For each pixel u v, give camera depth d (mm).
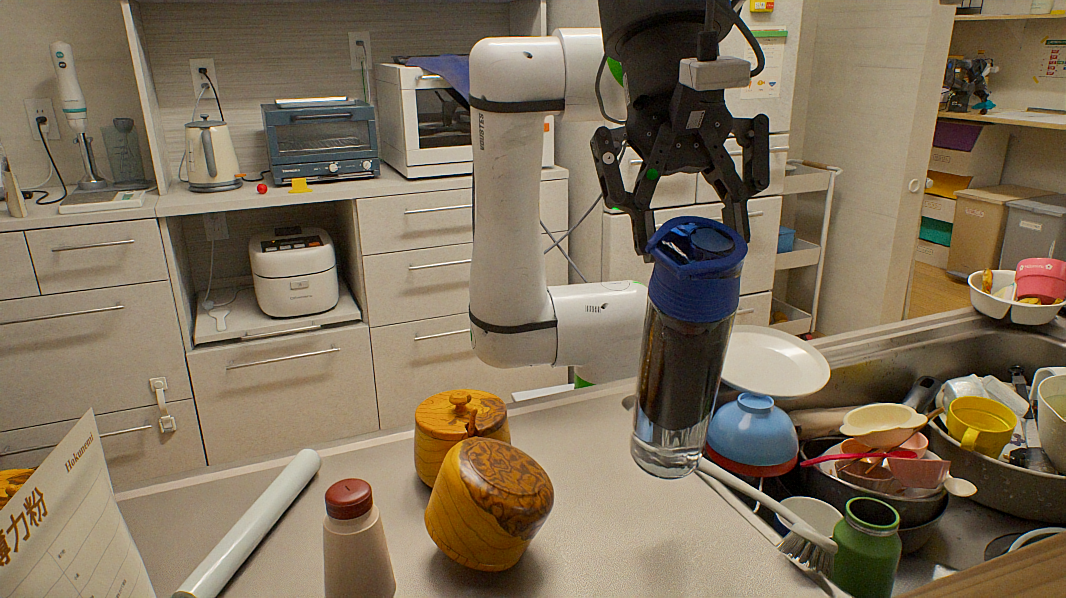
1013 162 4005
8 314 1837
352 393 2268
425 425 750
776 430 910
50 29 2068
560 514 733
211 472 807
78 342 1920
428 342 2311
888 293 2941
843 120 2997
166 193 2039
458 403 764
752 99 2223
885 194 2856
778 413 930
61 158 2180
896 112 2752
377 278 2178
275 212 2460
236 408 2142
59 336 1898
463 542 622
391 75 2151
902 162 2760
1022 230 3569
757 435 906
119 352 1967
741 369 1023
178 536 711
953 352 1179
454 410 779
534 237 1069
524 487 635
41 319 1832
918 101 2668
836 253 3143
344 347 2209
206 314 2206
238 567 652
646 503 748
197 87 2234
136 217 1877
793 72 2248
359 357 2238
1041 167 3868
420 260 2211
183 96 2233
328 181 2191
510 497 616
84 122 2046
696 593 627
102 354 1952
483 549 621
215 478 802
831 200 2924
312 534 711
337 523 589
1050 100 3775
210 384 2090
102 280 1894
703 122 529
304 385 2199
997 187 3932
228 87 2273
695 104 511
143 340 1981
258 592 637
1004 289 1227
